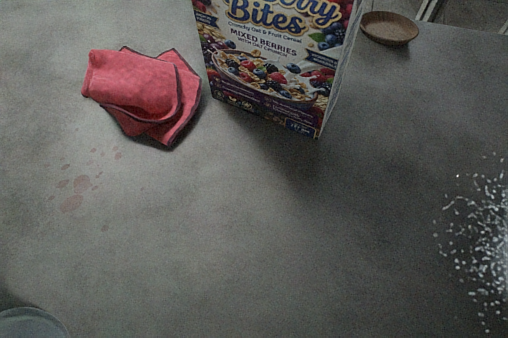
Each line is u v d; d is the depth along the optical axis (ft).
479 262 1.157
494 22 5.326
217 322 1.105
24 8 1.720
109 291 1.153
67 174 1.334
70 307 1.135
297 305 1.119
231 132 1.390
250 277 1.159
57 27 1.658
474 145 1.337
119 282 1.164
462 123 1.378
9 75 1.545
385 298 1.120
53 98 1.485
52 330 1.103
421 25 1.598
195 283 1.156
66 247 1.218
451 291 1.122
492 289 1.121
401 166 1.309
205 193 1.286
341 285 1.141
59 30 1.649
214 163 1.336
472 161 1.309
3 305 1.143
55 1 1.733
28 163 1.359
